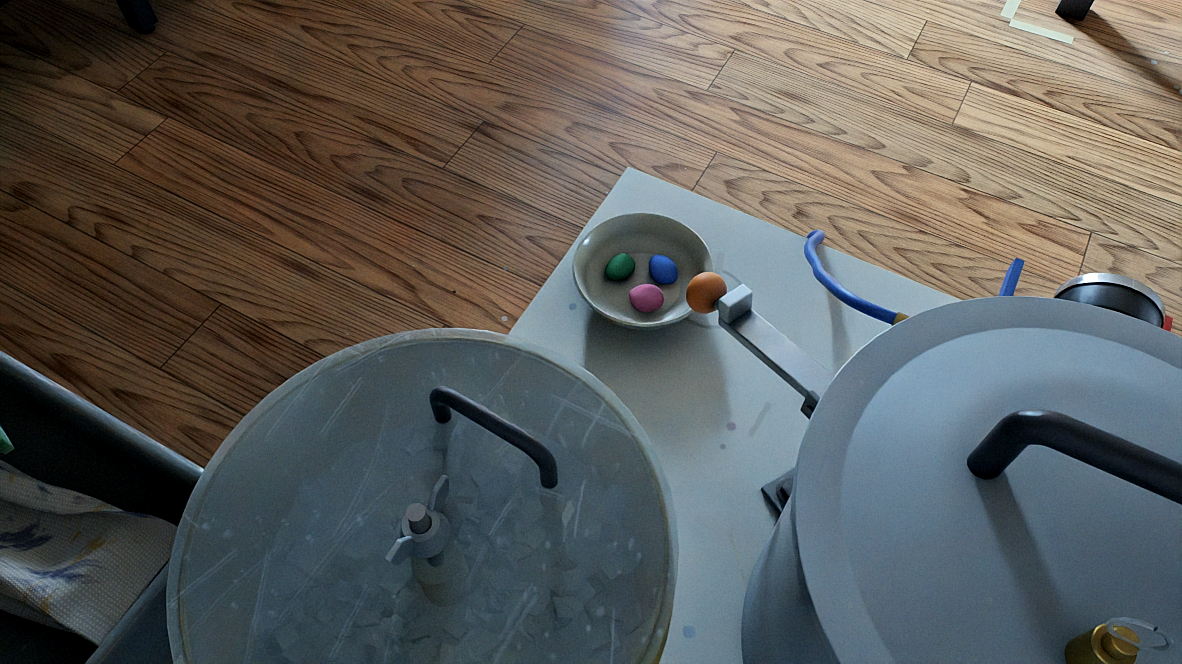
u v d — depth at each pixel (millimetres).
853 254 1384
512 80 1600
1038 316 433
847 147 1513
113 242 1384
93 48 1638
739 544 607
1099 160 1502
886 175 1478
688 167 1484
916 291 728
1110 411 383
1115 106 1576
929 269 1368
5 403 638
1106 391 390
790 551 418
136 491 601
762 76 1612
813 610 355
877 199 1448
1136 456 317
